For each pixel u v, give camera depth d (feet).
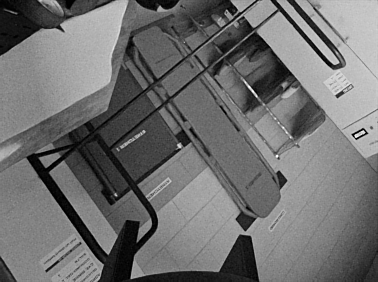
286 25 7.931
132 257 0.317
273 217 9.161
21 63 1.654
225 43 11.509
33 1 1.165
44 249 5.816
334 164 11.014
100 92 2.706
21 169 6.236
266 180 9.352
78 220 4.264
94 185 7.632
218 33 4.850
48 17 1.204
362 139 7.928
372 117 7.485
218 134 9.220
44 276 5.643
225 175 8.908
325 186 10.423
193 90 9.419
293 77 10.913
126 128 8.115
